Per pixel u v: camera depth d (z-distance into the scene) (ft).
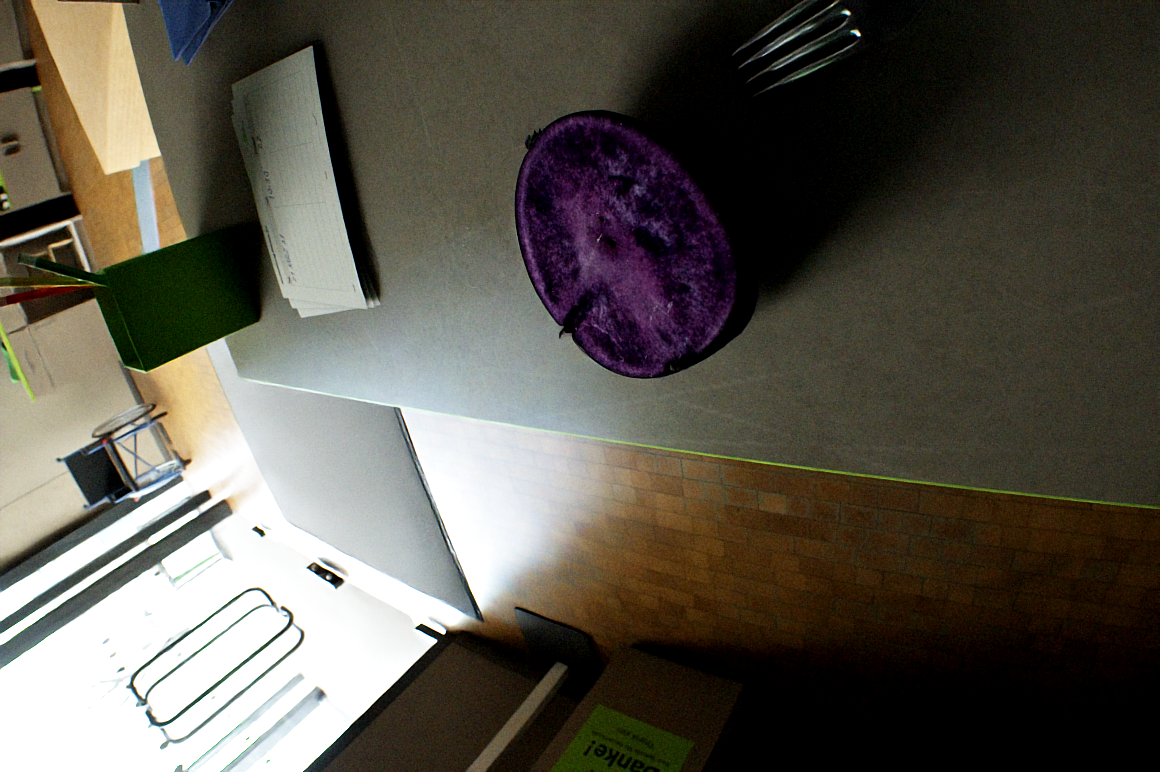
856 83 0.477
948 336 0.529
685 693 4.755
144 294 1.117
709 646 4.887
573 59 0.620
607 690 4.951
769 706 4.823
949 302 0.515
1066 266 0.437
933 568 3.324
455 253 0.865
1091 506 2.589
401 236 0.919
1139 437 0.448
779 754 5.090
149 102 1.293
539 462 5.020
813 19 0.446
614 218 0.568
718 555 4.326
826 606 3.949
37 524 12.019
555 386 0.870
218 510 12.788
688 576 4.620
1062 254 0.435
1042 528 2.805
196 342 1.231
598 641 5.859
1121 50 0.338
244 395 8.664
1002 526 2.948
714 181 0.524
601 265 0.592
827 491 3.544
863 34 0.425
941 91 0.439
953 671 3.543
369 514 7.664
